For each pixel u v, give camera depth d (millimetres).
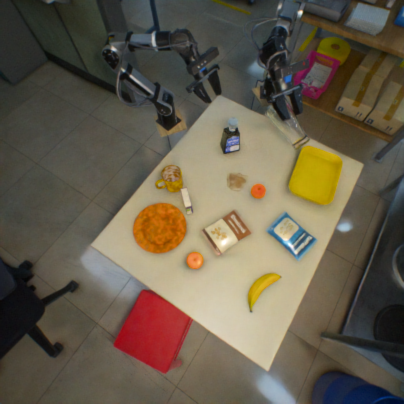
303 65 789
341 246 1740
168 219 1023
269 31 2687
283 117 872
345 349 1486
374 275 1403
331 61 2118
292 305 898
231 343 849
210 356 1469
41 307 1176
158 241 986
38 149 2052
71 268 1669
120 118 2187
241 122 1233
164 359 1076
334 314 1564
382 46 1394
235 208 1049
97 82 2310
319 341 1503
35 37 2293
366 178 1961
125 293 1608
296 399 1387
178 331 1121
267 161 1143
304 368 1446
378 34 1425
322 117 2207
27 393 1392
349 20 1434
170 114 1131
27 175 1953
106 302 1585
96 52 1945
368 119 1869
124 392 1396
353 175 1117
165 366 1066
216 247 956
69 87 2335
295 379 1424
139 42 839
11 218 1808
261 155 1156
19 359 1457
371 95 1834
